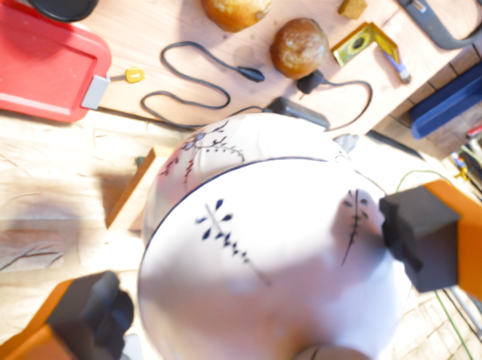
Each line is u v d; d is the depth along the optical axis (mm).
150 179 340
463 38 698
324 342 68
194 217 79
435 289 64
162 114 555
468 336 859
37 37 328
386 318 73
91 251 365
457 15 632
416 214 61
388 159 1612
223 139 105
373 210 83
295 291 66
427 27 621
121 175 466
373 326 71
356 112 792
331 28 538
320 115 706
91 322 68
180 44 451
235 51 504
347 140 861
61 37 331
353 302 68
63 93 391
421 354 657
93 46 352
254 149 96
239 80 558
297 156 80
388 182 1335
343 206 77
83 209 391
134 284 372
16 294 295
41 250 333
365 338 71
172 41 449
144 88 496
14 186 357
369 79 699
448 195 63
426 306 812
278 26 495
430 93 1396
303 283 66
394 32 604
